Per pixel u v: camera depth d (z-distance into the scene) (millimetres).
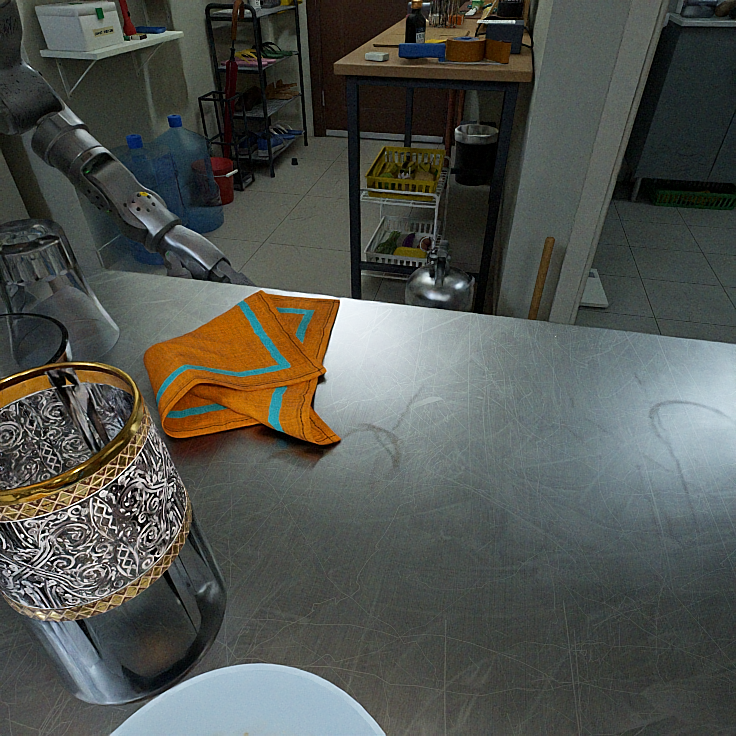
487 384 406
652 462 345
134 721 182
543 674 245
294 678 194
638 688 241
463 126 2953
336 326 468
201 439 361
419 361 428
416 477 335
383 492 325
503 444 357
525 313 1669
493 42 1478
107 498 161
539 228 1495
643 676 245
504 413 381
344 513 313
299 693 194
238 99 3014
